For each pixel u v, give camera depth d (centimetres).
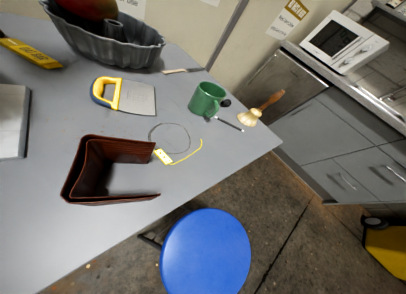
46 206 18.9
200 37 76.7
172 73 50.2
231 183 116.8
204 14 66.5
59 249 17.2
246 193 116.8
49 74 30.7
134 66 40.0
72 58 36.0
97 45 32.2
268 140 49.1
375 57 109.8
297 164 151.3
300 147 135.1
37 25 38.0
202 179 30.3
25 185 19.3
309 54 116.0
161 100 39.8
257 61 125.2
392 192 104.2
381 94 122.6
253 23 84.8
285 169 155.3
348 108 100.3
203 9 64.3
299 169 152.3
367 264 122.7
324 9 103.4
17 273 15.1
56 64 31.8
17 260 15.6
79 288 57.7
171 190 26.4
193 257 42.6
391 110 115.3
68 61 34.9
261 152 43.6
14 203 17.9
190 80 52.2
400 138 90.0
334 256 114.3
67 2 30.7
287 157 155.6
